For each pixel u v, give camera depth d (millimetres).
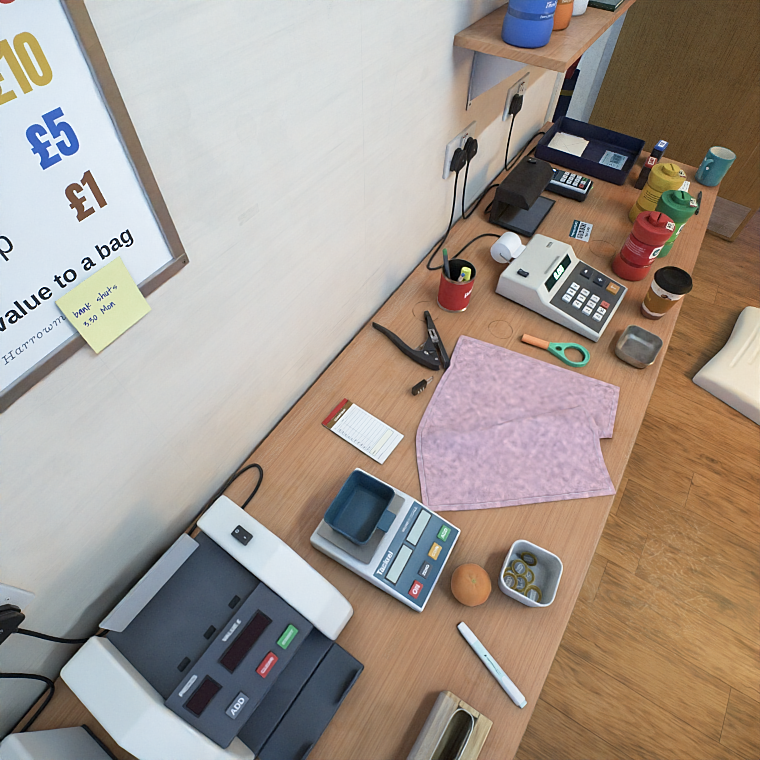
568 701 1271
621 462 861
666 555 1503
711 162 1340
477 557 763
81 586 645
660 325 1060
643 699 1269
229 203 559
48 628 622
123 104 383
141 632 566
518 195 1166
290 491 830
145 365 564
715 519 1571
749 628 1368
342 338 1033
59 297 421
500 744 616
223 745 523
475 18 864
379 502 754
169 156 458
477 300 1105
